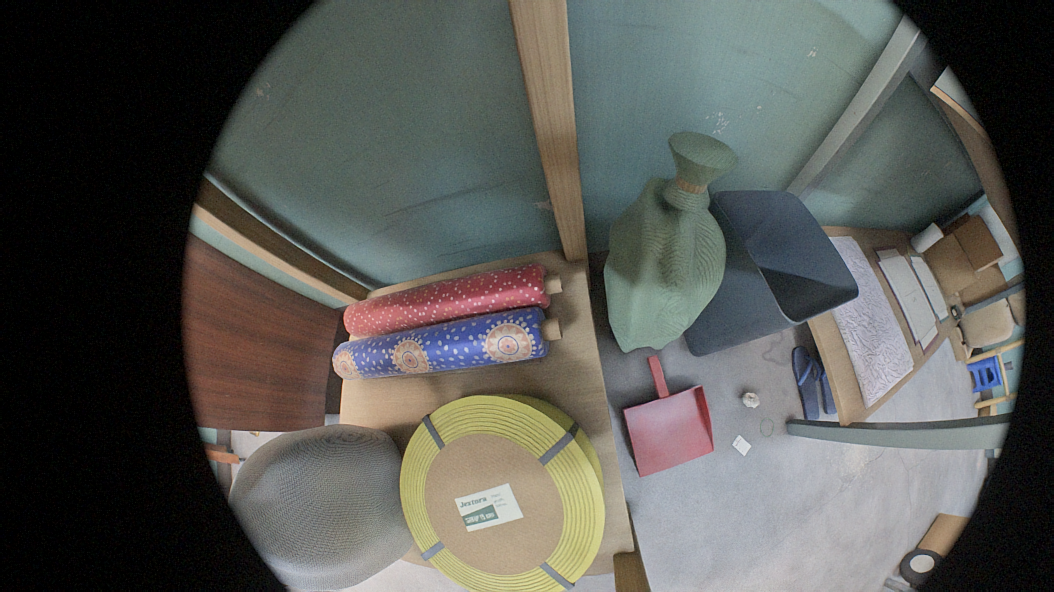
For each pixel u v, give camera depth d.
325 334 0.456
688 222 0.210
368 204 0.267
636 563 0.227
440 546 0.176
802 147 0.302
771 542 0.359
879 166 0.309
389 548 0.154
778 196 0.355
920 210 0.466
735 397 0.529
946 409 0.410
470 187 0.316
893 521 0.286
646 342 0.391
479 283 0.346
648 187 0.246
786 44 0.142
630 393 0.539
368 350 0.293
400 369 0.305
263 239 0.158
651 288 0.276
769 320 0.266
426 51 0.123
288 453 0.105
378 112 0.157
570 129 0.210
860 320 0.390
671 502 0.430
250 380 0.187
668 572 0.351
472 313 0.357
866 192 0.408
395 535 0.173
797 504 0.396
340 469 0.155
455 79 0.164
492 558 0.179
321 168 0.172
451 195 0.318
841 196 0.433
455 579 0.158
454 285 0.345
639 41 0.164
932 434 0.127
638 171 0.356
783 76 0.186
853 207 0.478
